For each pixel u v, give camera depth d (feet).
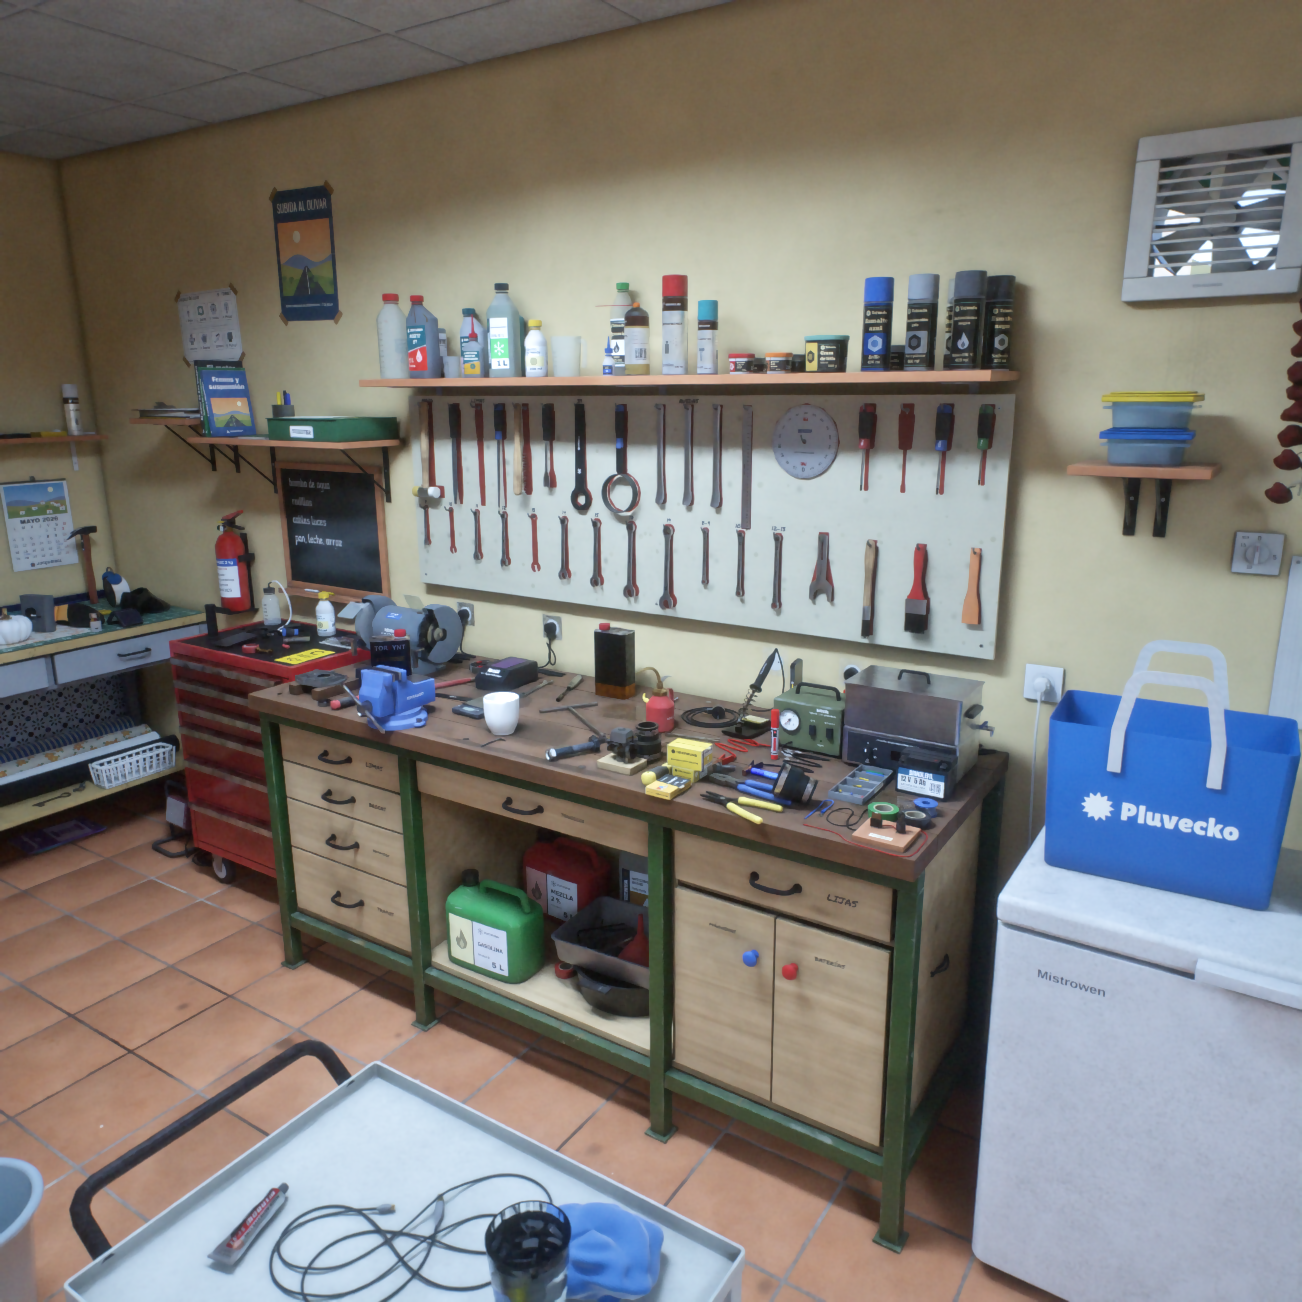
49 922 11.329
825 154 7.851
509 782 8.096
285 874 10.147
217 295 12.204
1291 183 6.238
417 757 8.647
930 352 7.124
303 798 9.814
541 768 7.736
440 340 10.094
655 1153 7.841
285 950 10.405
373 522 11.509
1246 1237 5.722
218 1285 3.760
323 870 9.882
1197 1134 5.749
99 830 13.566
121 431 13.938
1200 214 6.528
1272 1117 5.509
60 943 10.896
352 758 9.266
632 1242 3.736
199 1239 3.962
